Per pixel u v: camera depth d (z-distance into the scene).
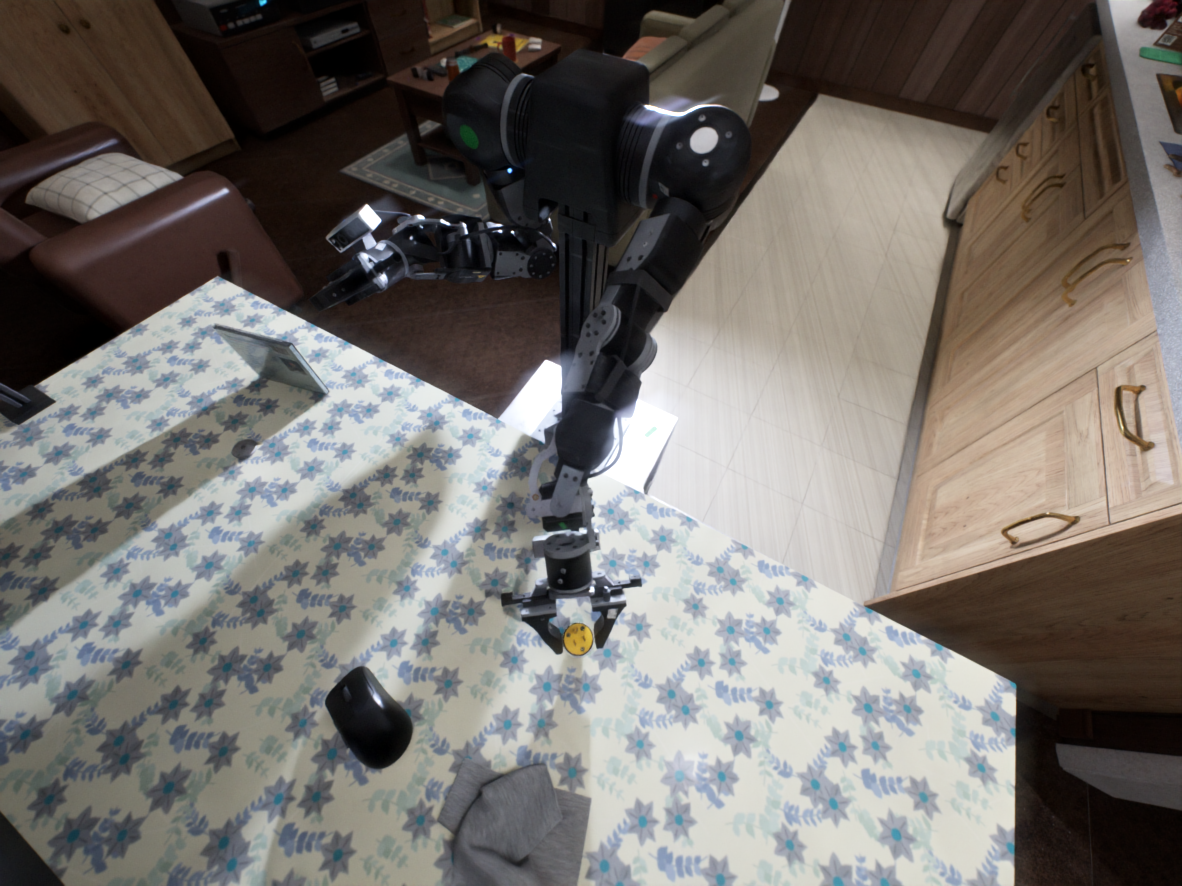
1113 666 1.009
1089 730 1.157
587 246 0.615
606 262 0.684
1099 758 1.104
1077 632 0.986
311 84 2.885
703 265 2.301
